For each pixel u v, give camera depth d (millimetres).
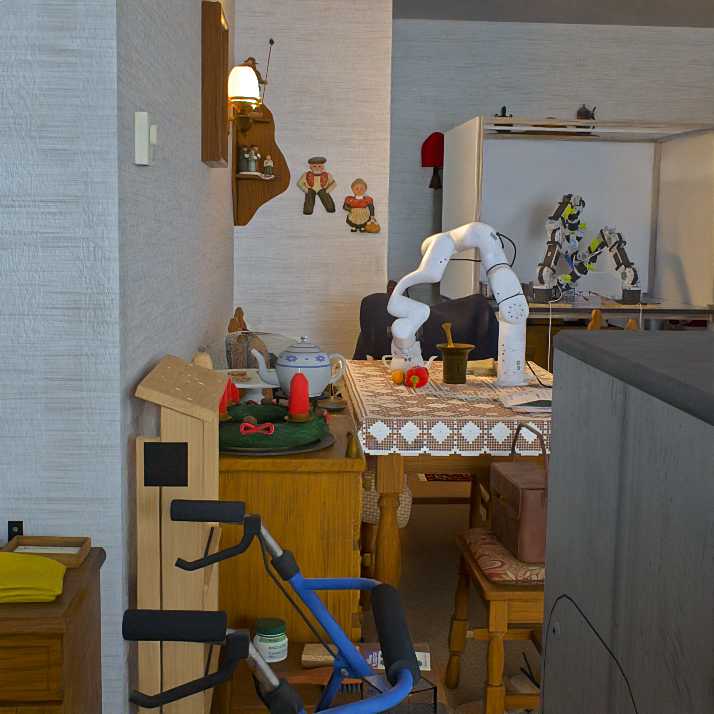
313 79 5199
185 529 1814
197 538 1817
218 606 2303
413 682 1293
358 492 2316
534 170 6454
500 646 2605
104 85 1688
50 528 1769
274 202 5260
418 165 6857
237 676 2086
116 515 1773
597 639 288
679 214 6173
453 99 6819
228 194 4771
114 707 1814
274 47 5169
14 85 1679
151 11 2096
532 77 6832
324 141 5239
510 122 5411
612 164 6488
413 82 6791
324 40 5180
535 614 2605
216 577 2216
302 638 2323
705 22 6678
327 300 5335
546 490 2644
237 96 4058
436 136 6788
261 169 5220
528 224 6491
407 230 6903
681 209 6144
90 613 1681
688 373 244
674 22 6696
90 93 1688
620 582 268
